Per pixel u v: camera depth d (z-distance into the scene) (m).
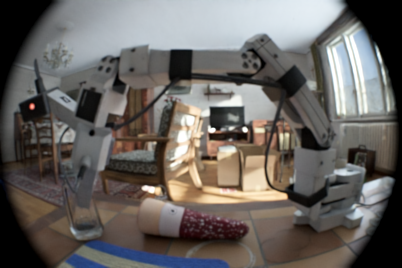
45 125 1.751
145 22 2.549
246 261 0.147
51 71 3.686
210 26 2.843
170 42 3.470
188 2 2.084
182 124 1.519
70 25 1.996
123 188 1.824
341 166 2.055
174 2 2.062
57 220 0.195
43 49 2.391
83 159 0.133
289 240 0.170
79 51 3.087
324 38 2.410
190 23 2.725
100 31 2.527
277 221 0.223
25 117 0.117
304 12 1.959
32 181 1.598
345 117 2.401
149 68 0.149
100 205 0.282
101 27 2.401
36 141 1.714
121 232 0.202
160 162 1.239
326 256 0.119
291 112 0.192
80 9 1.697
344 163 1.983
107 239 0.179
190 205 0.310
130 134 3.586
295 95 0.152
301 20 2.219
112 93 0.153
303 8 1.860
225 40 3.423
